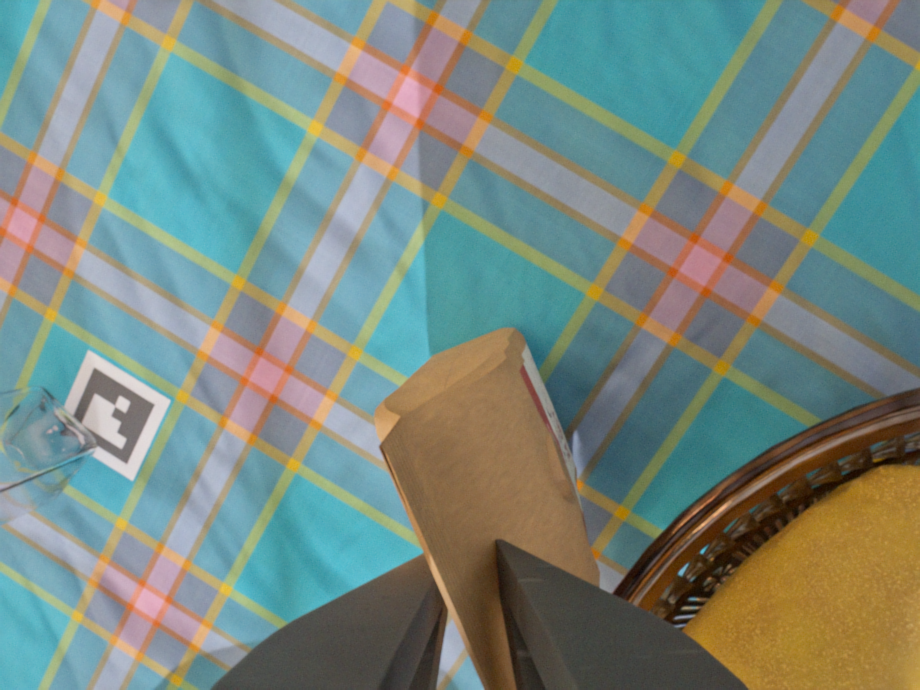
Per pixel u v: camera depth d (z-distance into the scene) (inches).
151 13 10.44
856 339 9.84
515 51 9.82
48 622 12.60
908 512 5.34
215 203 10.81
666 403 10.37
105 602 12.35
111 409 11.66
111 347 11.47
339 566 11.57
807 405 10.09
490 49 9.86
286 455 11.36
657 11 9.48
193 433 11.53
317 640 3.11
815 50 9.28
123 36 10.56
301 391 11.13
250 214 10.76
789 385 10.08
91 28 10.61
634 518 10.73
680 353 10.22
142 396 11.53
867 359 9.86
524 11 9.72
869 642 4.96
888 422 6.03
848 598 5.16
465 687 11.63
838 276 9.73
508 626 4.73
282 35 10.23
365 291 10.71
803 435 6.10
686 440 10.42
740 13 9.34
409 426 4.88
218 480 11.61
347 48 10.13
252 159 10.61
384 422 5.63
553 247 10.21
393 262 10.58
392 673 2.92
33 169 11.13
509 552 4.89
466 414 5.46
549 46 9.75
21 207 11.28
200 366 11.31
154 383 11.47
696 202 9.83
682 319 10.13
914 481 5.62
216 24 10.34
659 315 10.17
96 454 11.85
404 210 10.42
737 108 9.55
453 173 10.23
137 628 12.34
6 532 12.40
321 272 10.76
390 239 10.52
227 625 12.07
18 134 11.07
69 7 10.60
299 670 2.77
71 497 12.07
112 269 11.23
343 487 11.32
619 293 10.19
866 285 9.70
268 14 10.21
